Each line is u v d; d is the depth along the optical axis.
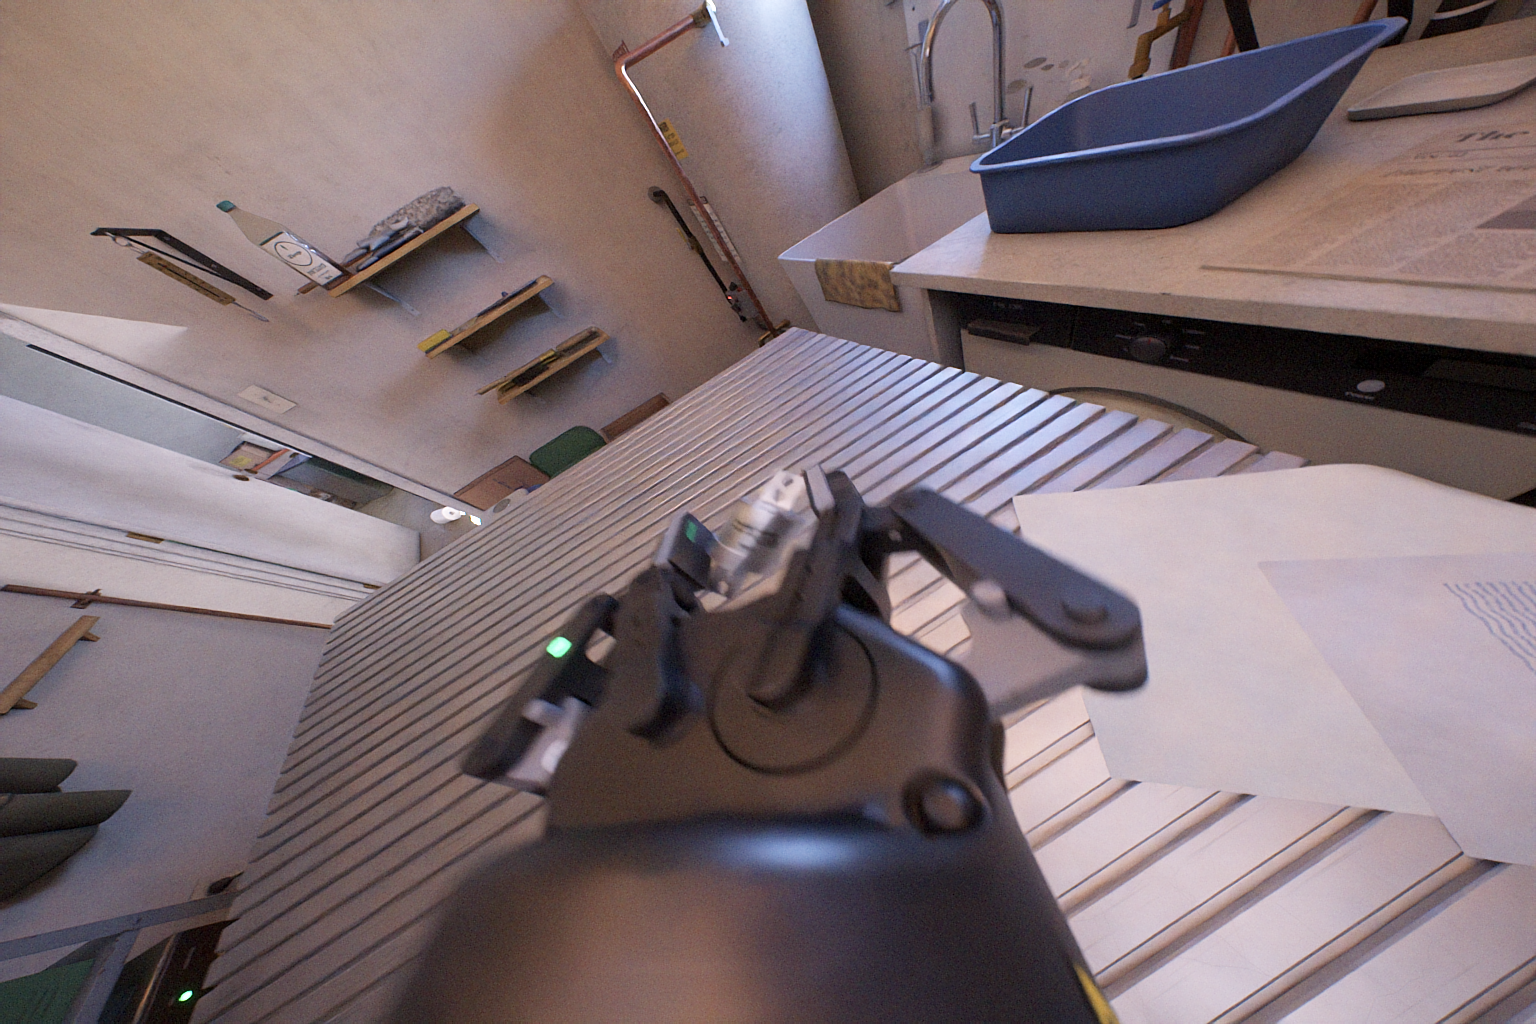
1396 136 0.442
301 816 0.552
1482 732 0.231
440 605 0.752
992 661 0.065
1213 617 0.310
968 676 0.062
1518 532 0.275
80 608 1.352
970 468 0.485
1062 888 0.256
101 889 0.998
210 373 1.319
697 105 1.051
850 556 0.093
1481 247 0.323
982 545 0.077
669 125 1.124
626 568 0.615
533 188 1.348
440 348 1.377
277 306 1.282
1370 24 0.406
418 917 0.411
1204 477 0.376
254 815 1.273
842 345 0.783
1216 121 0.523
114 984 0.738
